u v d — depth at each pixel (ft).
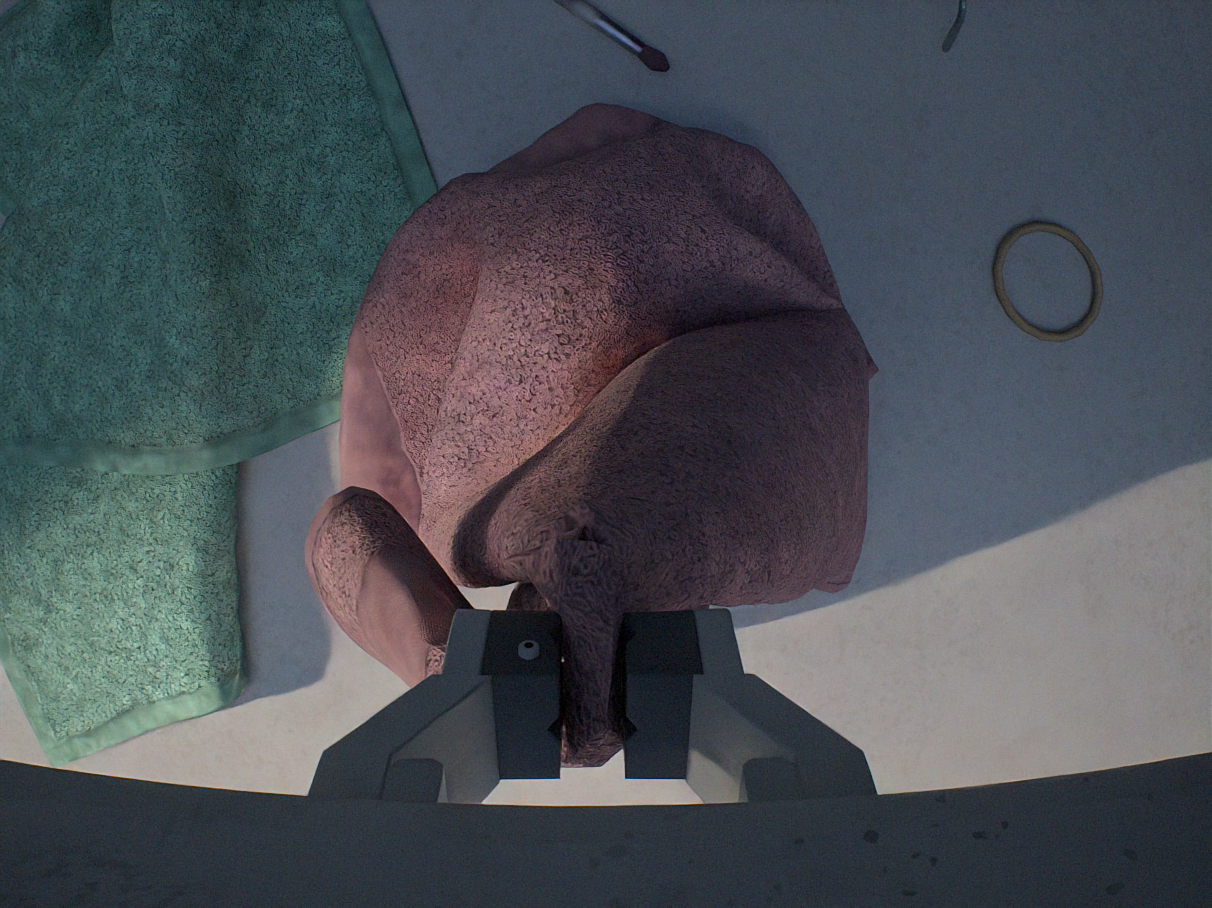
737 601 0.576
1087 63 1.180
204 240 1.113
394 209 1.223
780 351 0.877
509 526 0.553
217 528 1.212
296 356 1.243
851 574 1.230
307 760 1.307
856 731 1.274
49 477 1.241
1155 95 1.179
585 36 1.207
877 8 1.188
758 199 1.137
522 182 0.963
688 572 0.473
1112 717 1.259
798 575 0.675
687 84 1.208
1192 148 1.183
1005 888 0.228
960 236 1.211
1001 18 1.180
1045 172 1.198
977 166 1.202
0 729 1.329
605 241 0.895
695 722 0.379
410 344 1.175
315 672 1.295
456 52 1.215
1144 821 0.243
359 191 1.223
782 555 0.612
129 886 0.227
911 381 1.230
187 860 0.239
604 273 0.897
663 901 0.233
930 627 1.257
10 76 1.182
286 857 0.244
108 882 0.227
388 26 1.215
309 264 1.232
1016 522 1.241
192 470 1.190
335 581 0.667
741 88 1.206
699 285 0.938
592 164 0.953
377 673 1.291
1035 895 0.224
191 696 1.236
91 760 1.325
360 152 1.218
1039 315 1.216
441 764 0.353
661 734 0.388
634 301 0.915
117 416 1.198
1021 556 1.244
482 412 1.003
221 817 0.256
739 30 1.199
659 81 1.209
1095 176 1.195
